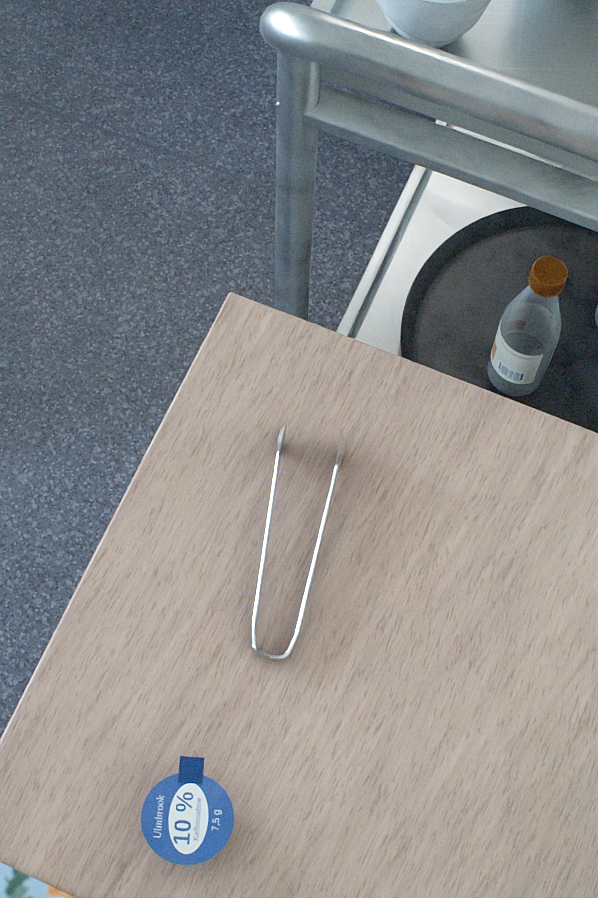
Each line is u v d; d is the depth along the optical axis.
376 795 0.550
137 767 0.552
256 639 0.577
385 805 0.549
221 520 0.600
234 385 0.628
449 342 1.300
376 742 0.560
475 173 0.731
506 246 1.349
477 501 0.607
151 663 0.571
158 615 0.580
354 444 0.617
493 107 0.614
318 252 1.698
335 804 0.548
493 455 0.617
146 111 1.786
